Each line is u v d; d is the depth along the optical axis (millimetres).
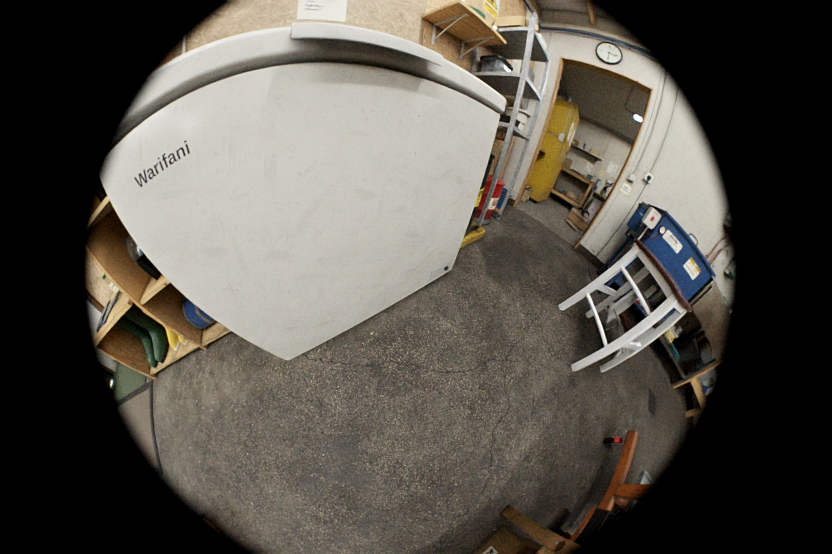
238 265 203
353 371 528
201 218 118
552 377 507
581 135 1842
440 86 204
